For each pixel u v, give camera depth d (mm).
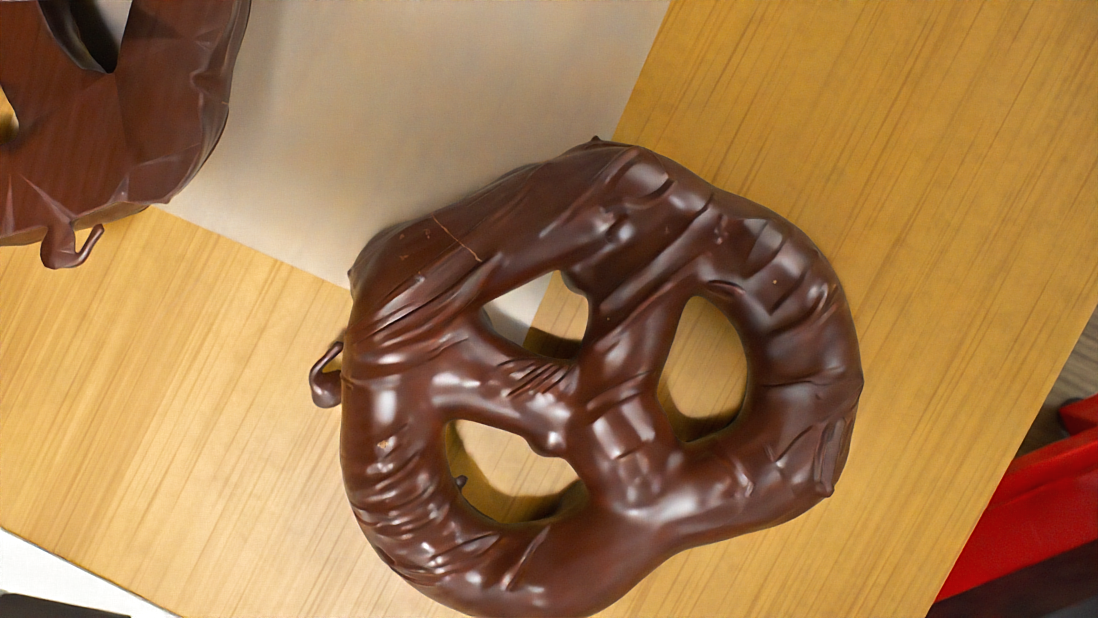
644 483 207
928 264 217
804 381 202
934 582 218
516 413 211
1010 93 215
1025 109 215
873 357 219
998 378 216
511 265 208
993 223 216
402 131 229
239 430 233
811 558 220
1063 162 214
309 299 231
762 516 206
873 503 219
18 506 239
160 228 234
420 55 228
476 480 228
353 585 231
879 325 219
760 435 206
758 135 221
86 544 237
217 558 234
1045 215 215
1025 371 216
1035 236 215
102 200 212
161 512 235
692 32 222
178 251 234
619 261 207
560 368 211
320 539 231
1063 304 215
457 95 227
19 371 238
